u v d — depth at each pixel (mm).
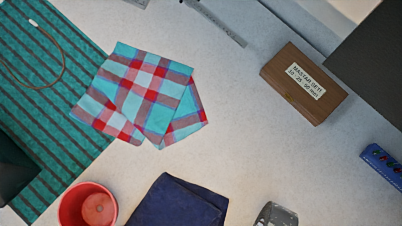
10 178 674
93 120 770
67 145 782
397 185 761
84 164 774
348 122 810
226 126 802
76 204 729
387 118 151
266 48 843
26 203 755
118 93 774
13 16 842
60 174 769
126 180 773
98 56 826
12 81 809
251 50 841
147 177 775
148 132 770
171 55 834
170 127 796
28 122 790
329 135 802
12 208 752
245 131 800
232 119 806
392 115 147
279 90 803
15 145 764
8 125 788
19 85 807
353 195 776
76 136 786
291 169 785
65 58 823
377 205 773
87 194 747
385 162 760
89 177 773
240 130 801
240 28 852
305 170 785
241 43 840
